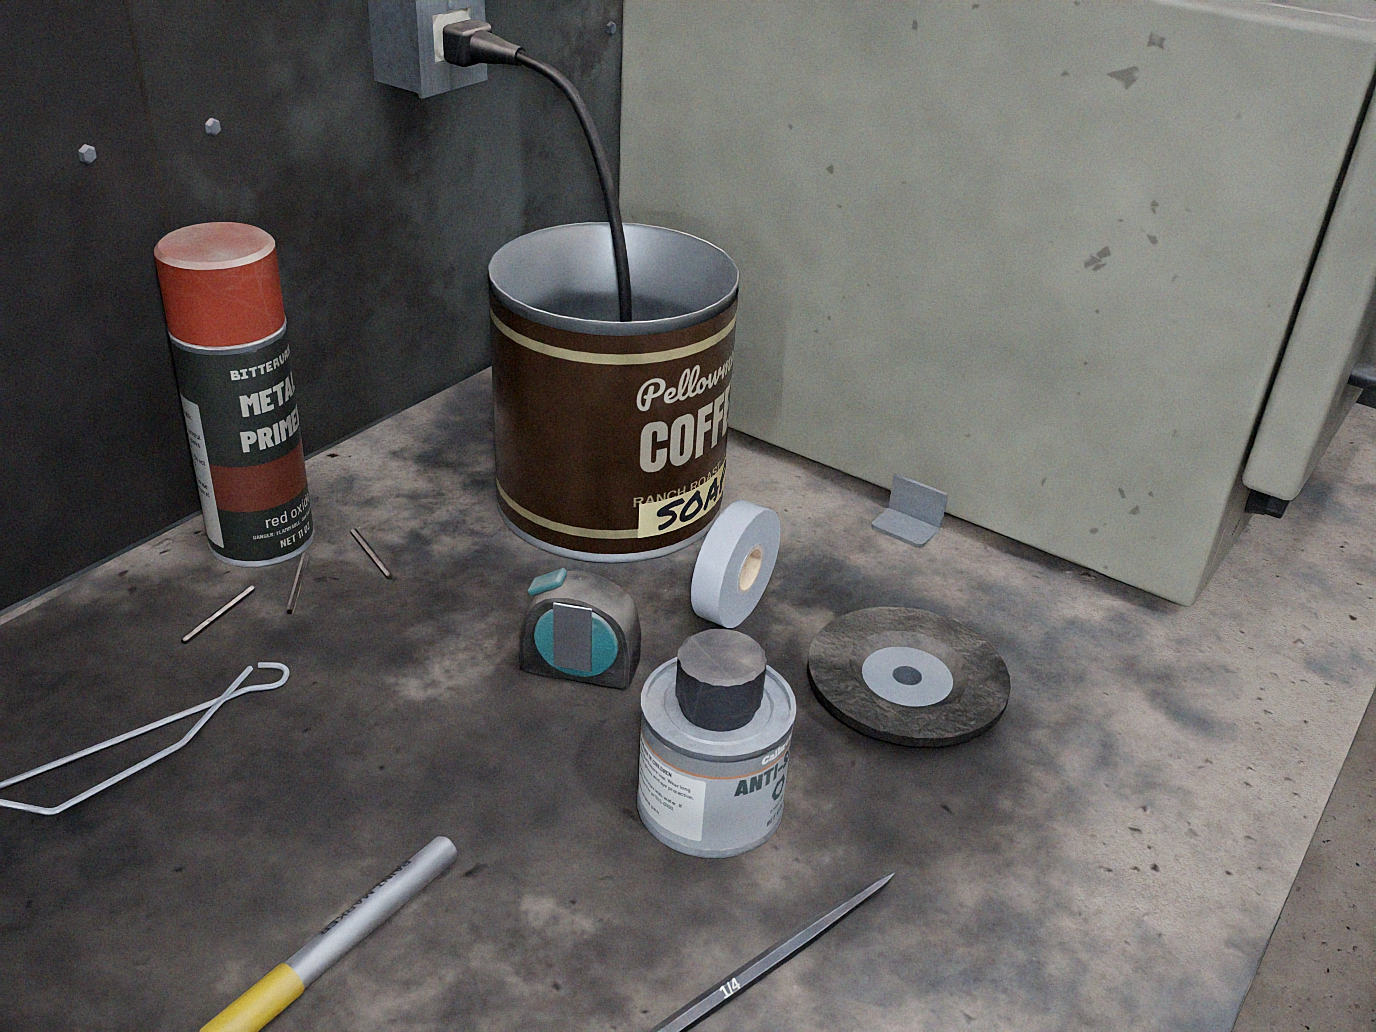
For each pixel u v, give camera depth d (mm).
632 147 915
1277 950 1728
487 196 999
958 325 823
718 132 867
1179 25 671
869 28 772
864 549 876
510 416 822
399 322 970
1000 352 814
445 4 832
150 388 810
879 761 709
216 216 804
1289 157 668
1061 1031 575
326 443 954
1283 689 776
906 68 769
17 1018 556
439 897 619
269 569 826
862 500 927
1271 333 712
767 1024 571
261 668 748
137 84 729
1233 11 655
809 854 653
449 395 1025
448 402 1016
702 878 636
